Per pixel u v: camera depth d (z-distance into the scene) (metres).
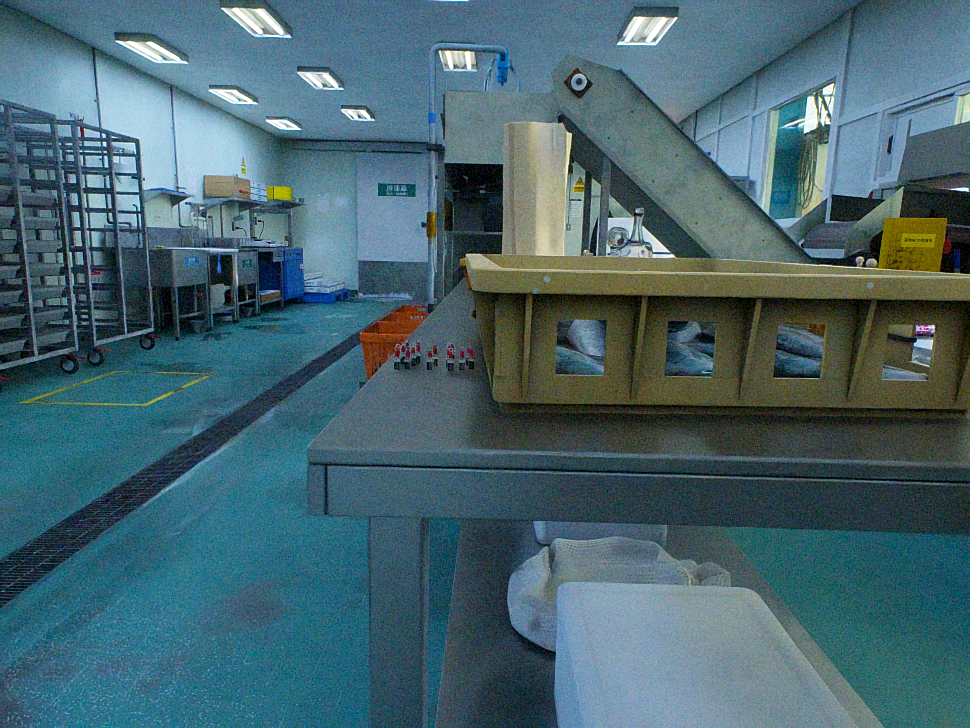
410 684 0.469
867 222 3.306
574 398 0.494
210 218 8.457
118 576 1.966
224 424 3.569
